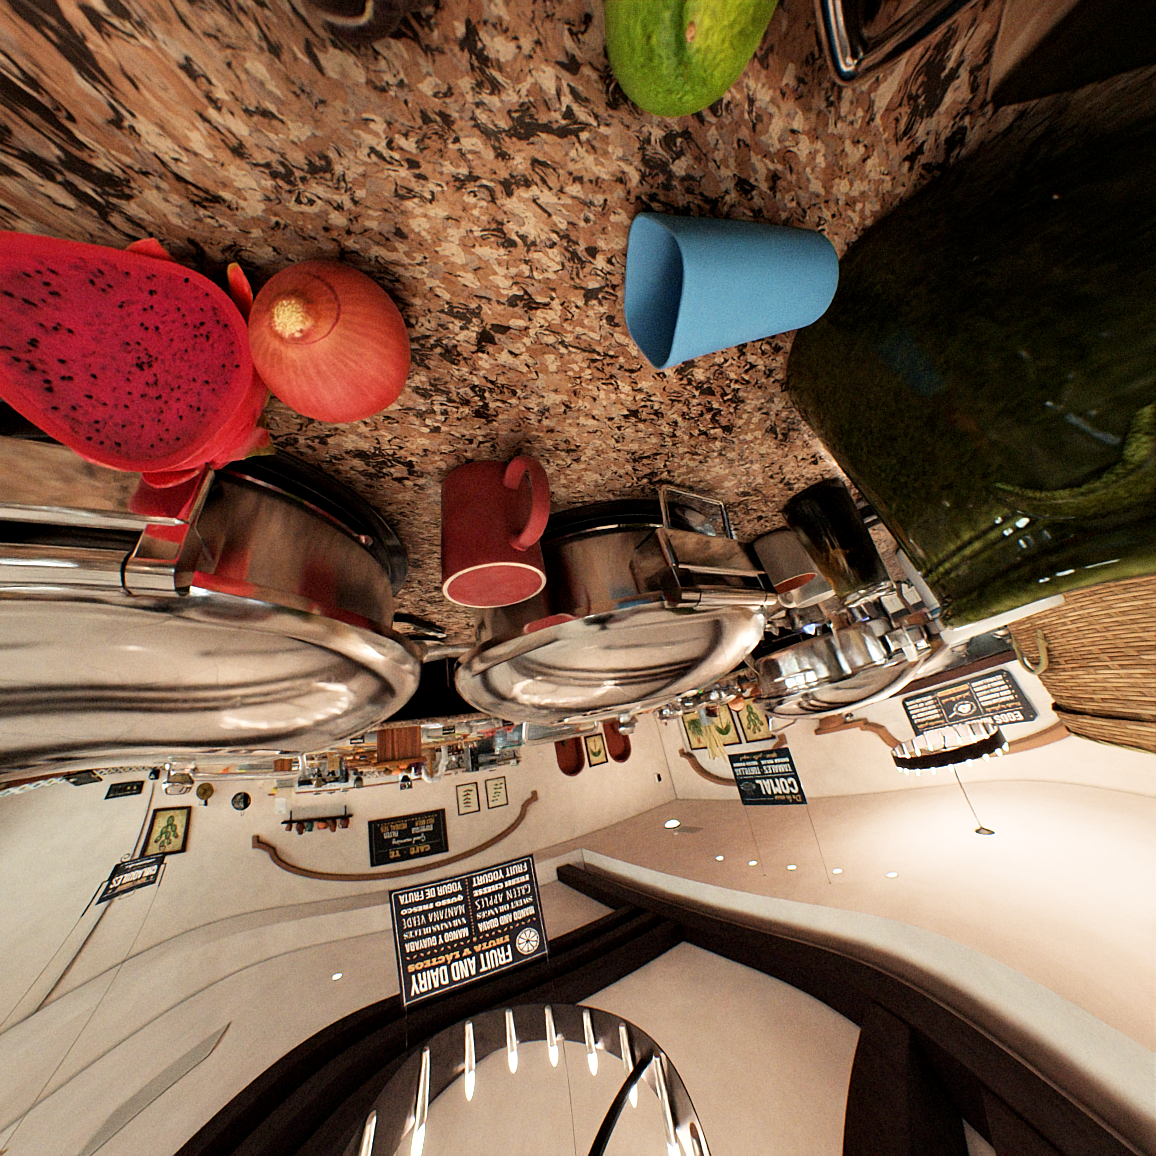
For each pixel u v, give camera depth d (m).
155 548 0.122
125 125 0.089
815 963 2.258
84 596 0.107
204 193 0.101
